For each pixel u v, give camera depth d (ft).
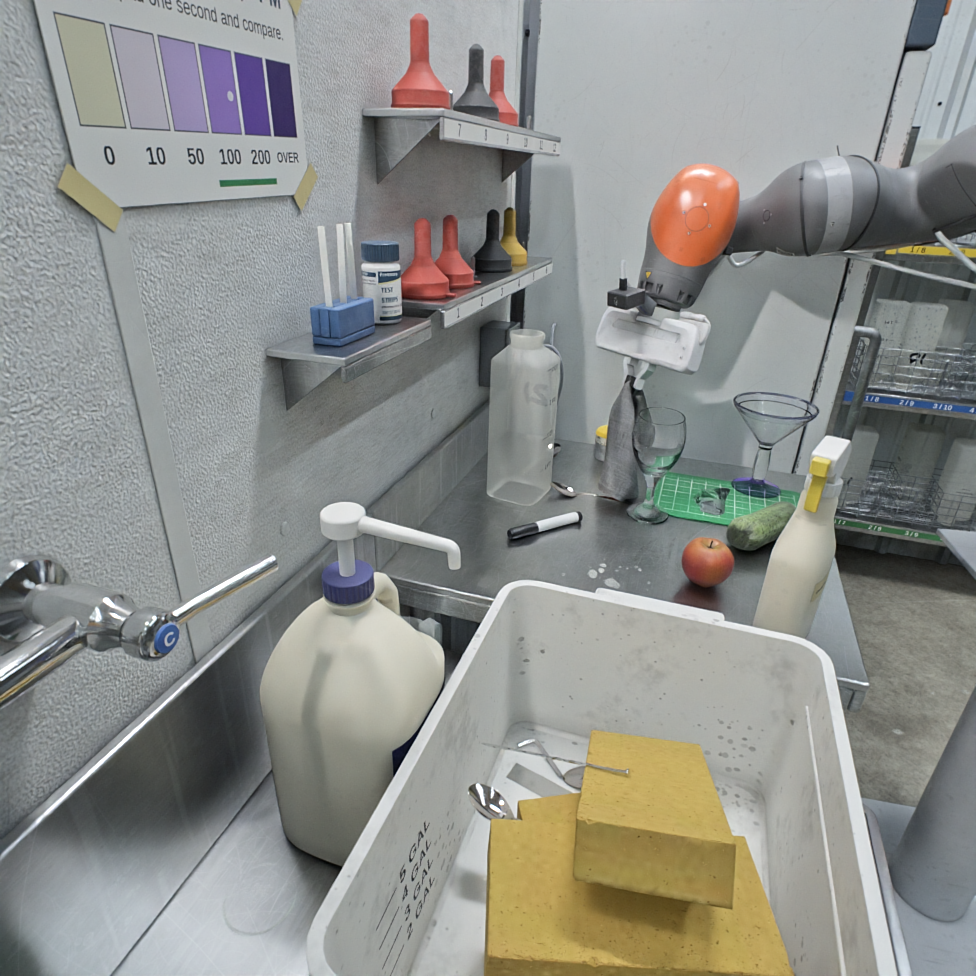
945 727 6.153
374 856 1.584
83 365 1.430
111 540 1.583
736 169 3.717
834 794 1.806
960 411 6.997
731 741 2.528
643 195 3.929
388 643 1.833
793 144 3.581
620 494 3.601
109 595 1.316
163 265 1.591
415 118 2.325
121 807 1.695
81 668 1.563
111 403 1.516
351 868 1.502
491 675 2.418
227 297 1.820
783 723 2.396
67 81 1.282
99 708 1.636
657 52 3.609
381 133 2.396
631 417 3.566
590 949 1.580
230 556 2.026
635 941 1.603
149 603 1.736
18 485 1.336
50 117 1.271
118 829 1.698
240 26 1.684
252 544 2.123
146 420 1.614
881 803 5.326
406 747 1.858
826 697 2.064
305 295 2.167
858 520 7.839
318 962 1.322
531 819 2.078
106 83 1.360
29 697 1.443
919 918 4.499
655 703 2.578
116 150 1.409
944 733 6.085
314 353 1.973
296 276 2.103
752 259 3.543
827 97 3.448
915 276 7.588
